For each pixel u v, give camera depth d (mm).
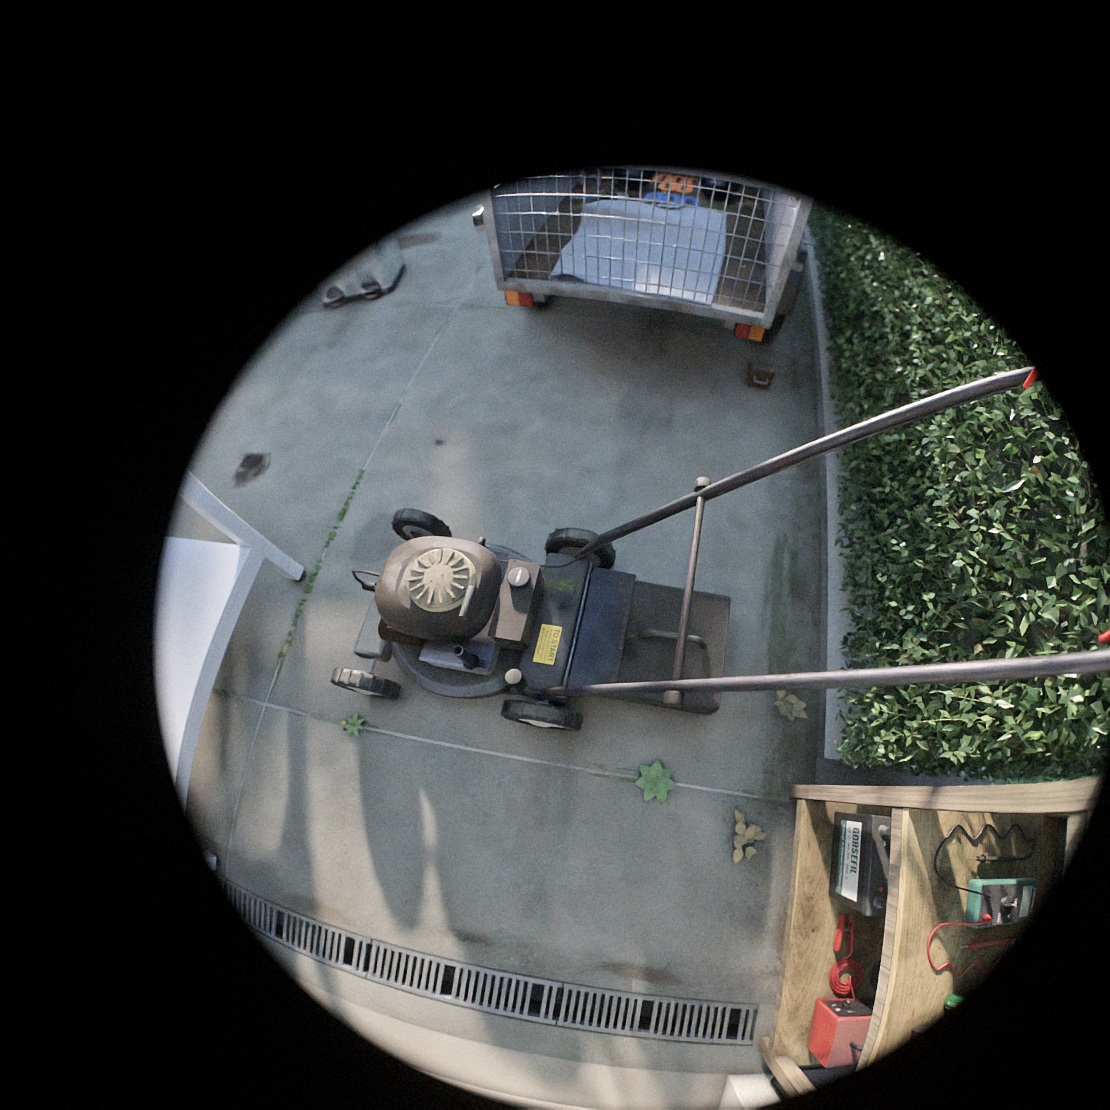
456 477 1367
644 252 1217
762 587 1312
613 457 1431
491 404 1476
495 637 937
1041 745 531
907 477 1046
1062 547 515
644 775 1101
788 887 1048
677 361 1606
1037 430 615
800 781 1135
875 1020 563
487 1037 887
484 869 1017
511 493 1360
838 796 866
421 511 1130
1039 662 359
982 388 477
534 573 987
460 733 1117
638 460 1433
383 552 1266
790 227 932
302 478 1336
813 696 1213
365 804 1041
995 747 634
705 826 1084
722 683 618
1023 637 630
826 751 1168
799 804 1049
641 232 1249
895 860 645
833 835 995
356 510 1308
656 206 1226
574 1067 879
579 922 993
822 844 994
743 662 1231
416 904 976
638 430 1476
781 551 1357
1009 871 618
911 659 874
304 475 1340
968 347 805
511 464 1396
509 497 1354
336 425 1415
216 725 1064
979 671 397
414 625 901
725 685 614
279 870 965
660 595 1105
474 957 949
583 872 1031
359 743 1088
